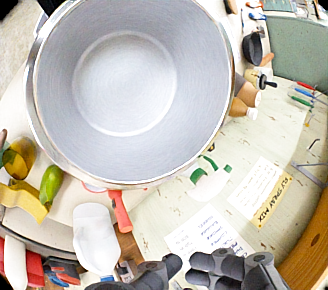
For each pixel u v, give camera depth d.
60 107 0.126
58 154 0.098
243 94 0.369
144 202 0.475
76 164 0.118
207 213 0.347
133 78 0.254
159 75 0.281
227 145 0.468
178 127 0.287
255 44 0.362
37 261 0.147
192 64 0.229
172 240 0.334
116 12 0.096
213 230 0.304
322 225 0.083
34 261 0.133
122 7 0.088
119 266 0.282
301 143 0.295
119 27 0.156
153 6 0.100
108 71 0.217
